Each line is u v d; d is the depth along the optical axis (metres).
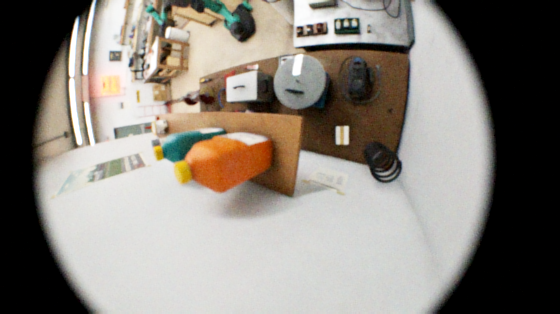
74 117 1.145
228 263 0.207
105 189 0.339
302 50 1.476
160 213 0.300
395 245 0.212
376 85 0.557
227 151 0.270
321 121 0.799
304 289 0.164
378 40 0.466
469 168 0.115
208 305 0.133
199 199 0.379
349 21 0.509
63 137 0.874
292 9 1.083
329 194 0.430
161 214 0.297
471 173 0.108
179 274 0.170
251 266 0.206
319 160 0.747
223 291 0.158
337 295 0.147
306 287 0.167
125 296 0.103
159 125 0.839
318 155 0.835
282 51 1.629
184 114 0.695
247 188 0.456
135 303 0.101
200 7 1.090
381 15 0.397
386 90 0.533
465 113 0.128
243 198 0.402
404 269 0.154
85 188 0.310
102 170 0.461
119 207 0.282
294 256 0.226
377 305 0.114
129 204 0.304
